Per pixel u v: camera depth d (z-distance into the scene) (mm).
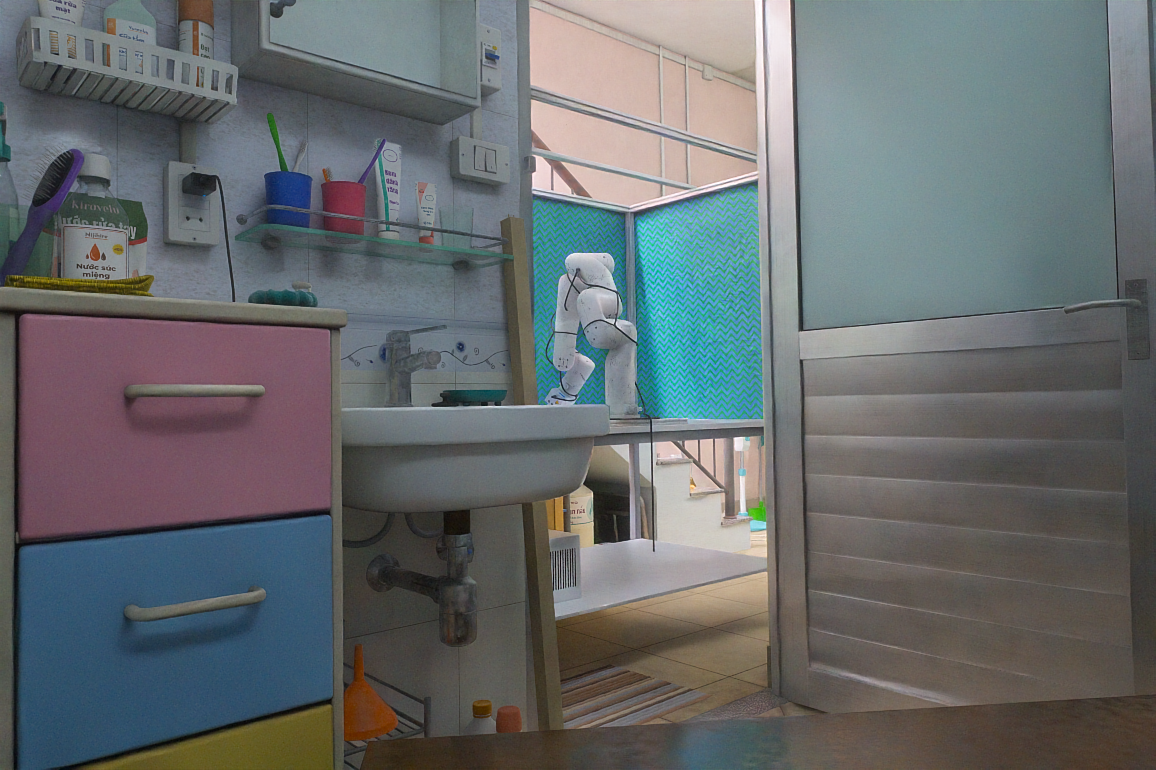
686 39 5646
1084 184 1794
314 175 1480
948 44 2017
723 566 3129
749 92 6408
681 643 2937
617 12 5240
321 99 1494
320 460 1014
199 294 1345
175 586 901
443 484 1171
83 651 842
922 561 2049
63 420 838
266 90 1429
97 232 1111
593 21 5349
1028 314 1862
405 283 1593
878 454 2139
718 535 4631
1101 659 1758
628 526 4401
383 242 1420
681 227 3657
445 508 1192
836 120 2242
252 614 954
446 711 1618
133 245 1232
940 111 2030
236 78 1277
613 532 4493
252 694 951
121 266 1130
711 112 6098
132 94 1240
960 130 1994
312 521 1005
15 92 1190
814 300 2288
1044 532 1845
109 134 1267
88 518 850
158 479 894
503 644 1712
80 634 841
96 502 855
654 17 5316
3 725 806
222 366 942
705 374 3547
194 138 1336
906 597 2079
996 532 1919
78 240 1099
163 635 892
